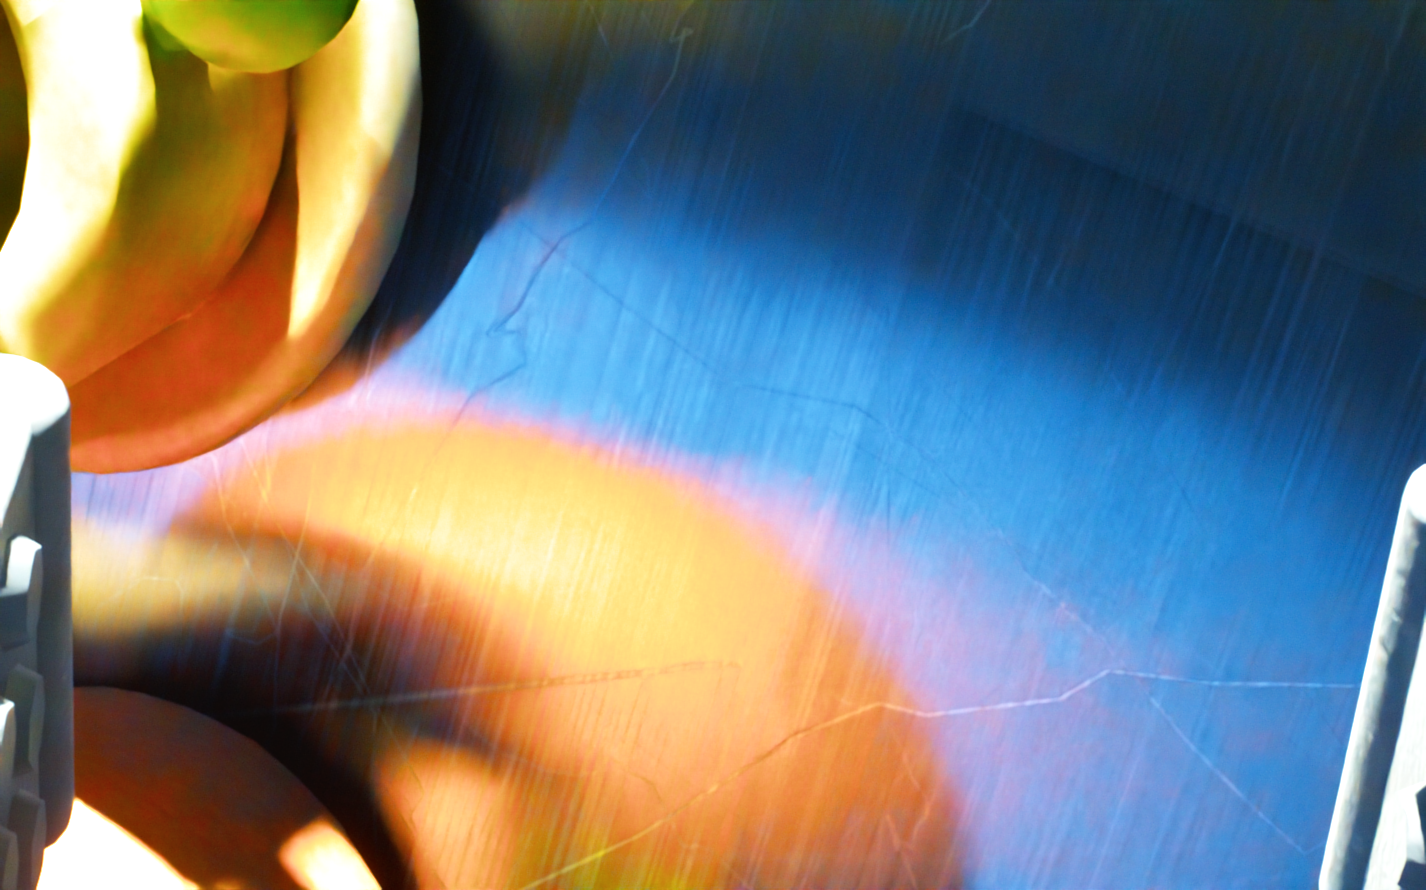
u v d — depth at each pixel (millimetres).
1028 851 282
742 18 277
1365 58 257
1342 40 257
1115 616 275
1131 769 277
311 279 286
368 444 301
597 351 289
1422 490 101
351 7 260
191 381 295
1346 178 259
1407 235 258
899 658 283
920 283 276
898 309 277
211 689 313
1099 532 274
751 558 287
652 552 291
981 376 275
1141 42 264
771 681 289
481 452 296
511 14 286
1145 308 268
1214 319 266
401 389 298
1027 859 282
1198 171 264
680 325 285
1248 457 267
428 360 296
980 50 269
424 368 297
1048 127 268
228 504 308
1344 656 267
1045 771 280
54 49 261
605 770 297
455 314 294
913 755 285
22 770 98
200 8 255
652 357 287
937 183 273
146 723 301
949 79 271
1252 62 260
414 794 306
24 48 262
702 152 281
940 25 270
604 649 295
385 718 306
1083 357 271
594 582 294
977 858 284
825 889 291
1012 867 283
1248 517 268
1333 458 264
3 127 283
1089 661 276
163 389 297
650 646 293
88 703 303
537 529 295
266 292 291
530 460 294
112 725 298
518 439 294
